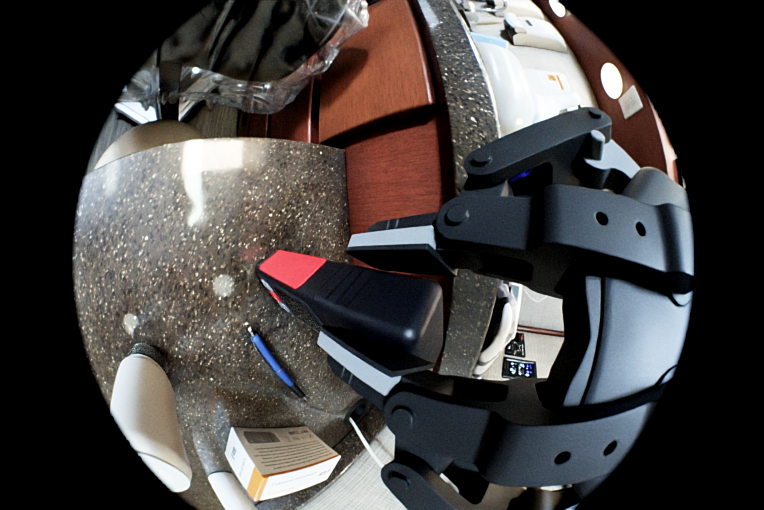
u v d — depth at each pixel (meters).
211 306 0.096
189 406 0.055
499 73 0.124
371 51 0.110
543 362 0.369
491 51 0.103
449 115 0.100
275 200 0.138
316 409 0.198
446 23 0.052
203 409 0.067
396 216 0.187
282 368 0.149
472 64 0.069
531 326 0.528
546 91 0.193
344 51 0.123
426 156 0.149
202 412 0.065
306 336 0.185
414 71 0.103
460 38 0.058
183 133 0.111
